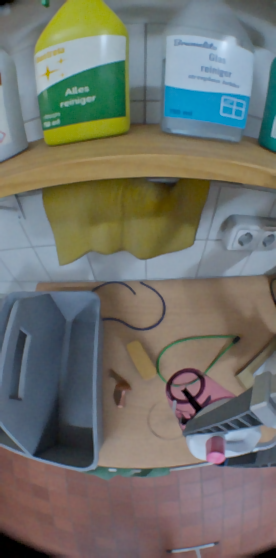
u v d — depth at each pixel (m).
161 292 0.527
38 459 0.157
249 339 0.432
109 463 0.240
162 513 0.445
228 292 0.528
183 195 0.274
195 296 0.520
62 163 0.109
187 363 0.401
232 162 0.115
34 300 0.311
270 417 0.068
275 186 0.127
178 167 0.119
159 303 0.505
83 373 0.374
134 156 0.112
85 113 0.129
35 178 0.114
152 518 0.411
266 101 0.136
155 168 0.120
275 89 0.111
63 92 0.106
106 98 0.122
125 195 0.262
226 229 0.408
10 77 0.082
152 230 0.294
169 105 0.136
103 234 0.320
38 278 0.529
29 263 0.474
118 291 0.527
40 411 0.243
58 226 0.294
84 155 0.116
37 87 0.098
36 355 0.287
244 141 0.190
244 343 0.426
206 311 0.490
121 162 0.114
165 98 0.132
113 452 0.260
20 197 0.315
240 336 0.429
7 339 0.215
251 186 0.331
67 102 0.116
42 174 0.112
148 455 0.259
